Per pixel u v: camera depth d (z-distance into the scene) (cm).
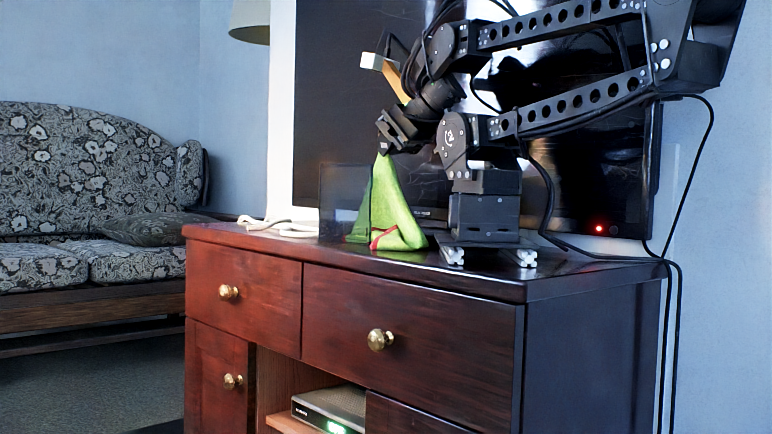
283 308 114.4
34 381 225.3
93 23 295.4
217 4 315.3
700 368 101.9
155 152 300.7
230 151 309.1
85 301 231.3
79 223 274.3
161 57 317.1
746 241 96.6
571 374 86.4
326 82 149.6
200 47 329.1
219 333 131.8
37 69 281.5
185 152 297.9
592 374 89.9
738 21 67.8
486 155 97.9
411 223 105.2
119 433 173.5
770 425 94.8
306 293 109.2
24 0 276.5
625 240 109.3
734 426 98.4
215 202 321.0
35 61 280.8
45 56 283.3
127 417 195.4
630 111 95.9
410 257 95.0
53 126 272.4
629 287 95.2
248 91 295.9
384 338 91.4
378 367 96.2
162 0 315.5
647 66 71.1
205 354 138.1
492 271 83.3
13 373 233.2
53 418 192.9
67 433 182.4
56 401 206.9
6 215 256.0
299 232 118.9
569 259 98.5
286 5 183.6
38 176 266.3
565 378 85.5
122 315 239.4
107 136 286.7
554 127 80.0
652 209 95.3
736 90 97.2
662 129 105.5
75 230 273.7
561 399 85.2
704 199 100.9
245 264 123.6
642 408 100.5
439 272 86.2
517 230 92.8
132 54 307.8
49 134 271.3
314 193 153.9
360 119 141.0
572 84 102.9
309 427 121.6
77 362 248.6
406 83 105.7
